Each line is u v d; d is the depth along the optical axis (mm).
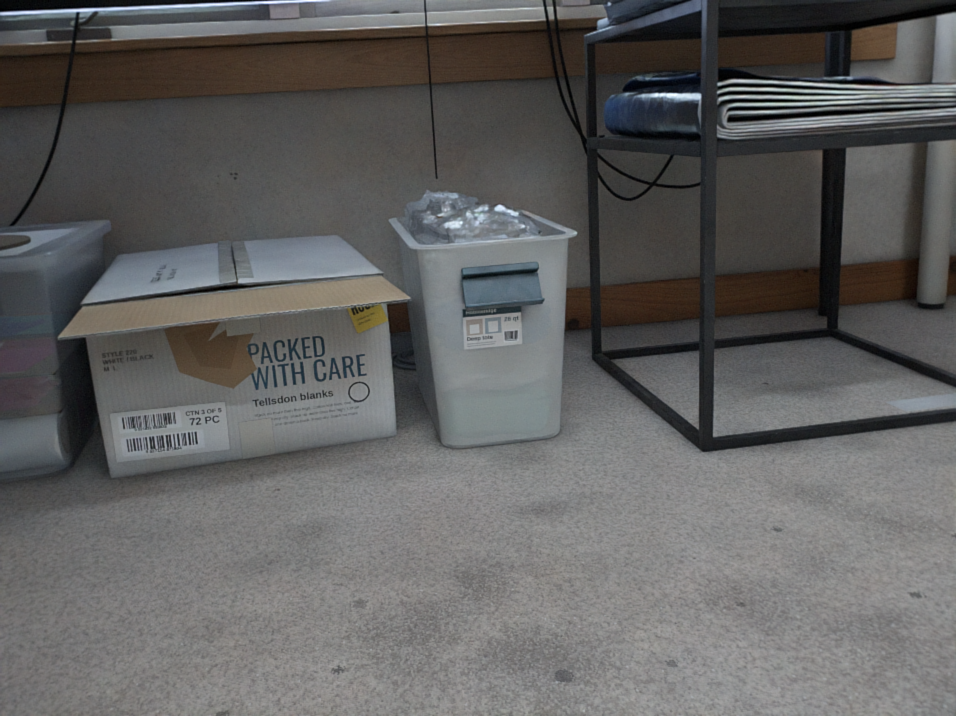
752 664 782
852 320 1945
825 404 1428
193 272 1410
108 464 1287
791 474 1171
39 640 886
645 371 1662
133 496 1227
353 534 1074
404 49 1803
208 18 1830
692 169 1971
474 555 1005
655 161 1955
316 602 926
